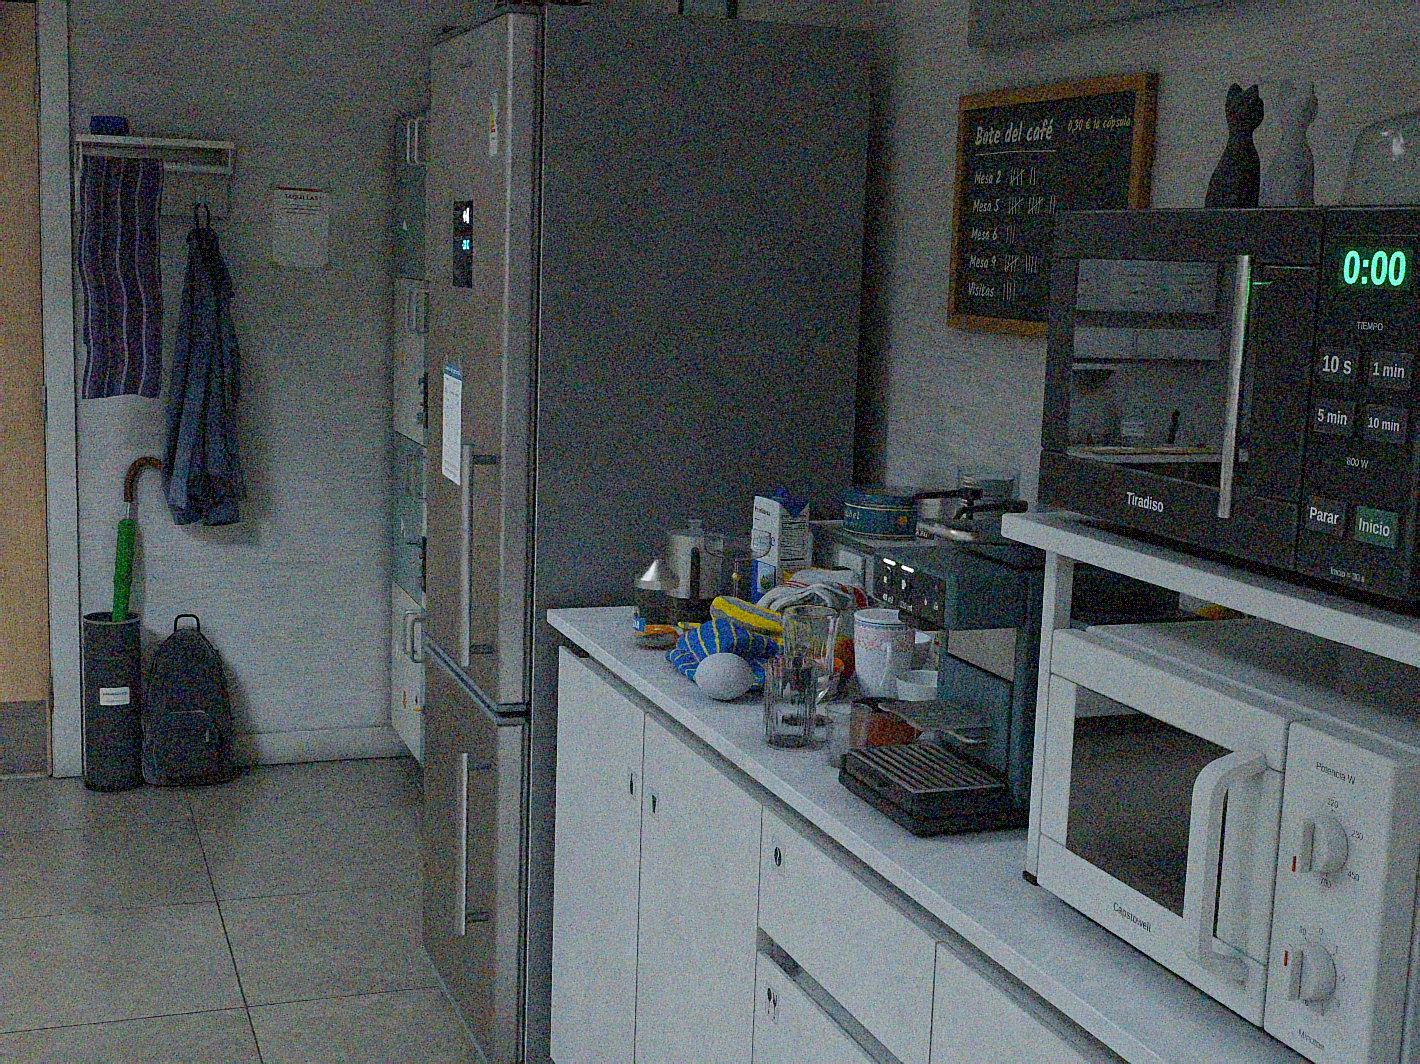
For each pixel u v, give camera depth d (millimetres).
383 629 5202
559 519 3018
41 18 4635
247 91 4845
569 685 2959
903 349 3143
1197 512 1428
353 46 4920
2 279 4711
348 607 5157
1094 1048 1584
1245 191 1600
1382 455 1231
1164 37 2404
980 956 1783
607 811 2775
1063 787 1656
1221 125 2293
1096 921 1610
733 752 2209
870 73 3084
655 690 2483
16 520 4815
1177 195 2384
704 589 2898
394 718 5176
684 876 2448
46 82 4662
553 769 3084
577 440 3008
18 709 4891
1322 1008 1327
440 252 3367
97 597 4917
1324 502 1282
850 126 3086
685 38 2963
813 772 2105
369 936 3894
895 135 3154
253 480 5010
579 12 2897
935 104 3013
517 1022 3137
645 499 3065
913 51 3083
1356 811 1288
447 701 3395
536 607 3029
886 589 1977
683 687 2494
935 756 2060
